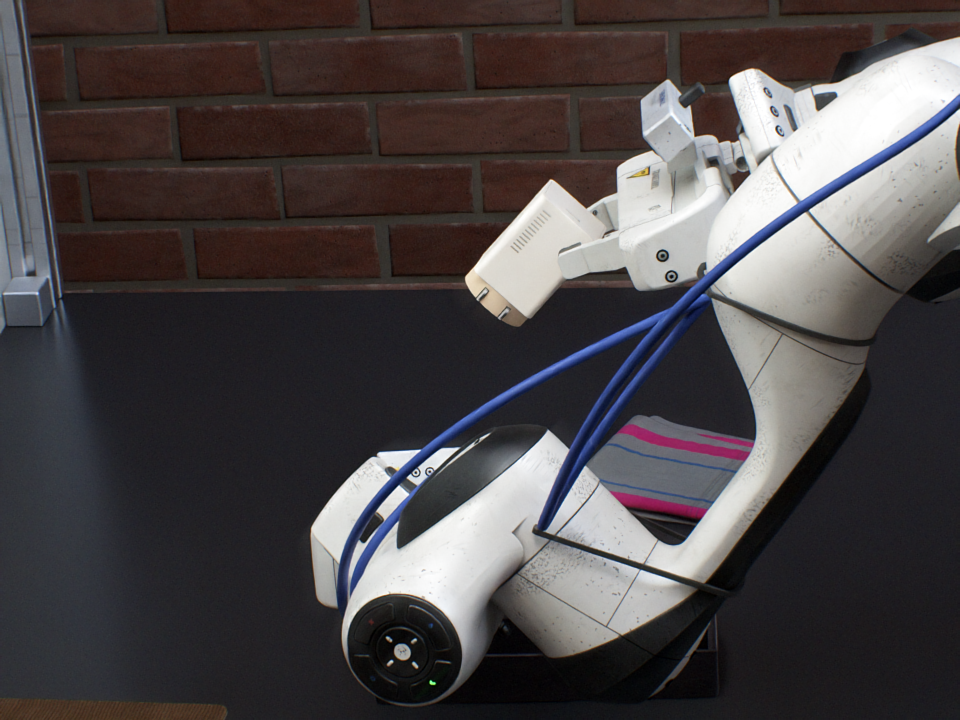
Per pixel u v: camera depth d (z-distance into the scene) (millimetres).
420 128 3178
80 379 2634
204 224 3257
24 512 2402
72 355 2683
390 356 2637
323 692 2114
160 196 3244
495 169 3192
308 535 2335
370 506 1607
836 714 2044
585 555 1651
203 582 2275
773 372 1603
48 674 2161
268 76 3172
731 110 3136
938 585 2199
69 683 2147
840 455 2404
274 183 3226
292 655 2164
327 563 1849
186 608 2239
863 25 3080
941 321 2633
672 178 1909
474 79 3150
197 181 3232
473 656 1650
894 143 1494
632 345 2627
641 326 1582
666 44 3111
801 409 1610
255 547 2322
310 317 2728
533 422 2496
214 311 2755
